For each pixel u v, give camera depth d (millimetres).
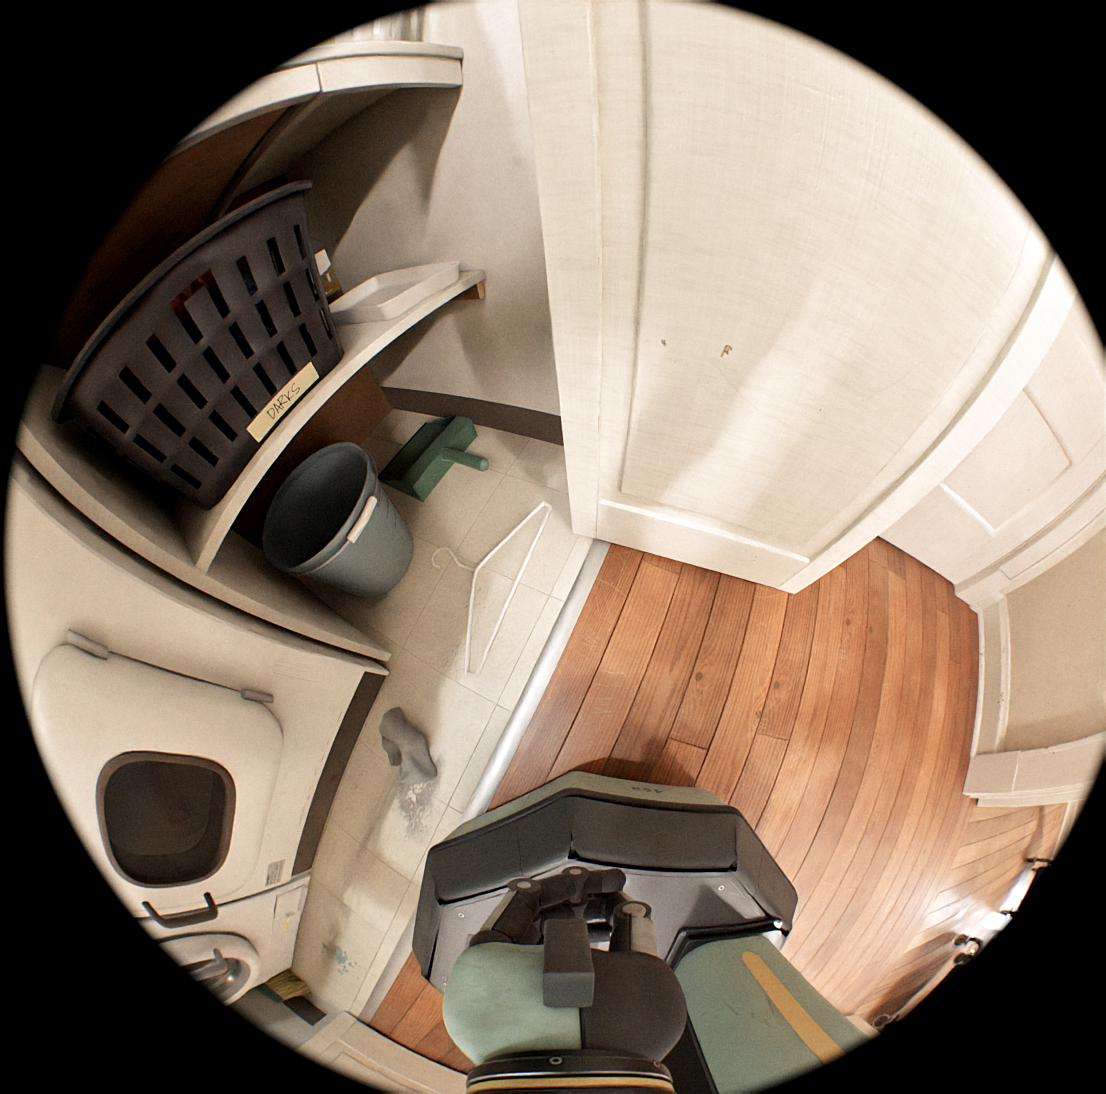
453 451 708
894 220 59
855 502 329
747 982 74
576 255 199
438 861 261
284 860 258
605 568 645
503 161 221
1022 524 246
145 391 97
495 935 66
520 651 581
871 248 93
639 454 412
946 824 243
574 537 676
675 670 553
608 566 647
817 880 309
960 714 385
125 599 86
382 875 368
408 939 288
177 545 176
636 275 210
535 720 527
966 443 157
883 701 465
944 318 92
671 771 474
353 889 337
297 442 639
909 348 139
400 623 611
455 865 253
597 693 544
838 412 238
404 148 182
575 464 467
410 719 527
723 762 471
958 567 492
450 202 294
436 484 755
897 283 102
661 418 346
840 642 541
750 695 519
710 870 213
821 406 244
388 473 784
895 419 204
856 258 108
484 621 608
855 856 311
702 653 562
